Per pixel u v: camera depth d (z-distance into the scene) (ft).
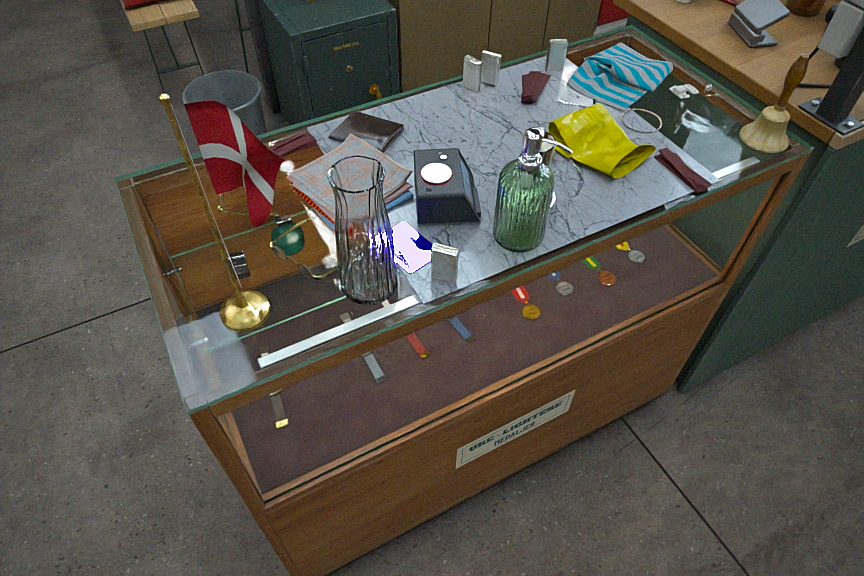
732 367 6.112
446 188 2.962
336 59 7.246
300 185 3.241
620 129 3.536
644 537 5.060
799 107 3.766
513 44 8.910
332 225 3.078
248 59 9.749
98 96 9.083
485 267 2.923
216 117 2.052
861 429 5.686
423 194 2.941
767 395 5.911
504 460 4.770
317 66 7.191
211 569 4.892
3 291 6.706
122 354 6.189
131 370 6.069
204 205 2.244
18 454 5.505
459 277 2.882
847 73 3.465
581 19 9.202
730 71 4.102
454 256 2.708
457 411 3.752
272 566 4.908
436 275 2.851
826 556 4.969
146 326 6.411
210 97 7.688
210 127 2.058
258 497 3.237
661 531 5.091
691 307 4.392
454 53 8.519
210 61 9.708
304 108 7.493
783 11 4.079
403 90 8.540
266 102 8.976
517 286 2.999
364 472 3.662
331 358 2.662
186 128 8.591
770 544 5.028
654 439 5.616
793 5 4.497
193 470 5.415
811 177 3.860
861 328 6.423
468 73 3.808
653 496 5.279
